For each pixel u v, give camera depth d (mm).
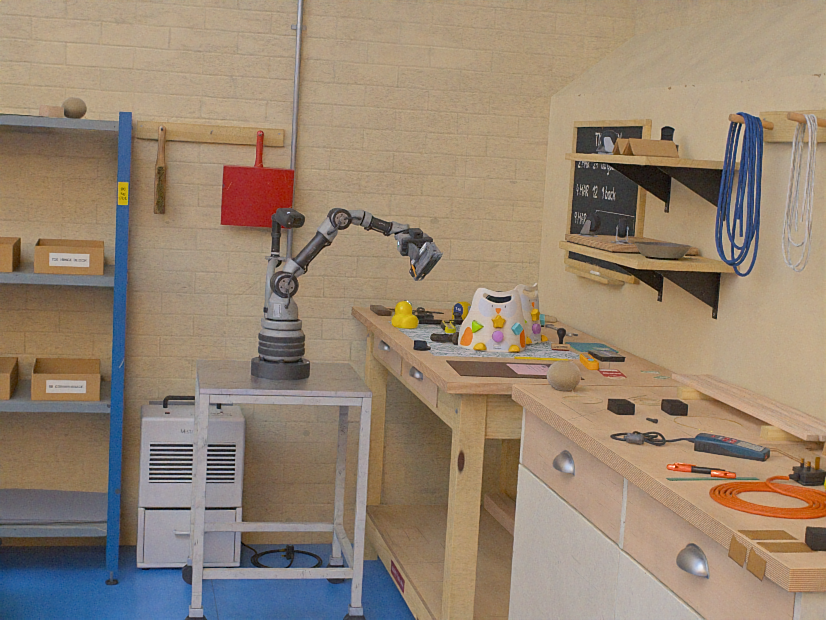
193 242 4537
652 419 2739
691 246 3270
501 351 3715
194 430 4184
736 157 3268
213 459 4354
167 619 3937
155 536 4346
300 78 4541
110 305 4506
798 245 2783
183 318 4564
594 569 2599
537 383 3252
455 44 4638
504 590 3763
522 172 4748
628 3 4749
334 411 4717
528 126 4731
